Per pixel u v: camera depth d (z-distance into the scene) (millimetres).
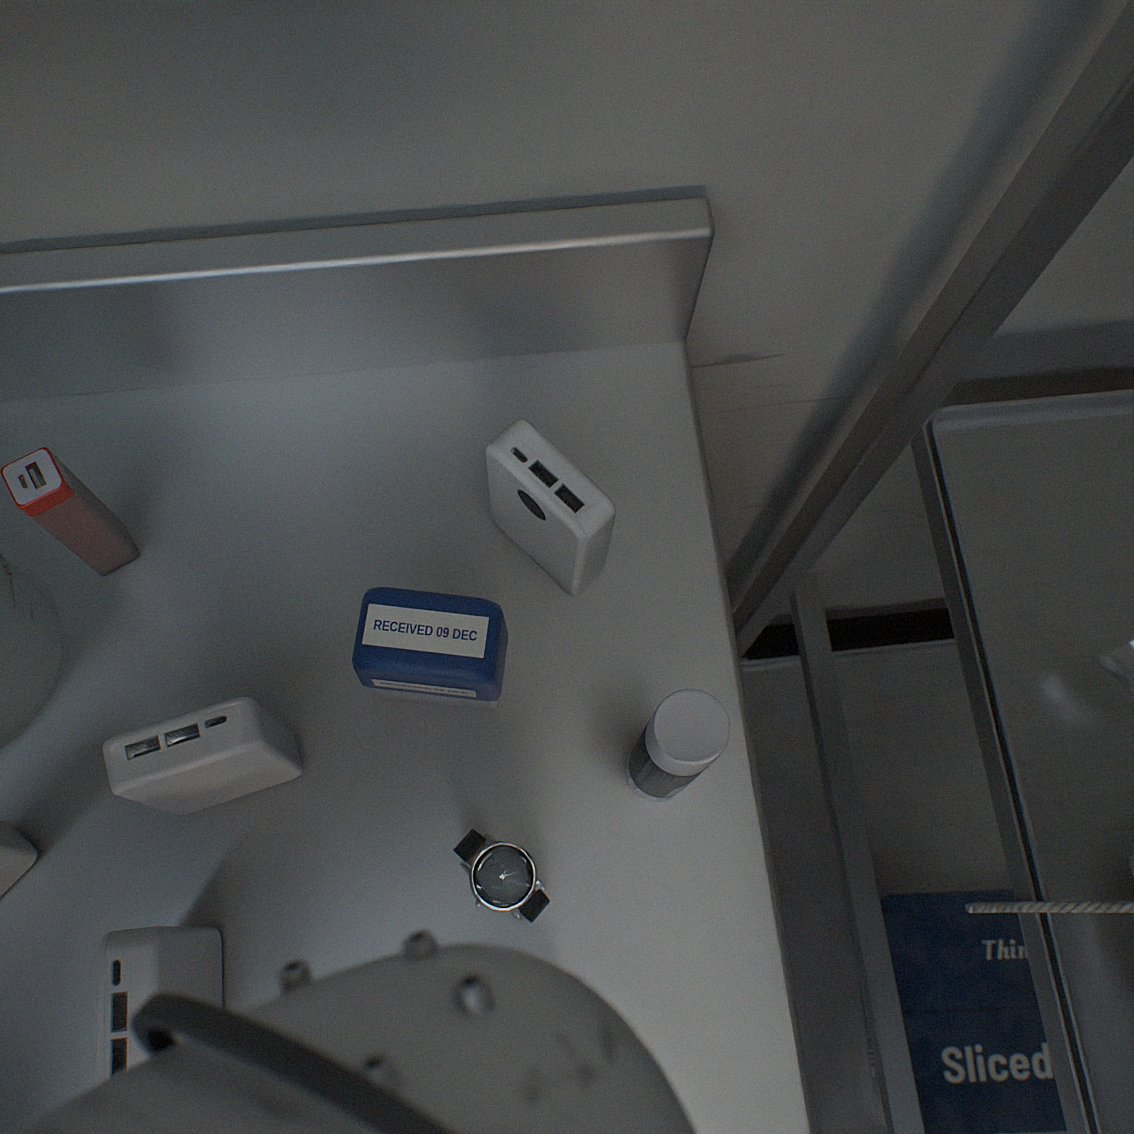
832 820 904
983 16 444
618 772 536
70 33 402
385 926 512
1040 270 485
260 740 447
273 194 500
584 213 516
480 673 473
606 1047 122
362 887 517
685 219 516
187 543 567
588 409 596
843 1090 1142
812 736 1254
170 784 454
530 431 487
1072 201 437
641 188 525
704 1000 505
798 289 628
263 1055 106
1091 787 595
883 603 1348
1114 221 598
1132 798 593
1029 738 602
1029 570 632
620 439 591
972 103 494
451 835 526
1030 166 443
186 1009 120
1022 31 455
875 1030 844
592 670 552
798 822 1224
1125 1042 556
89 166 469
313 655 551
